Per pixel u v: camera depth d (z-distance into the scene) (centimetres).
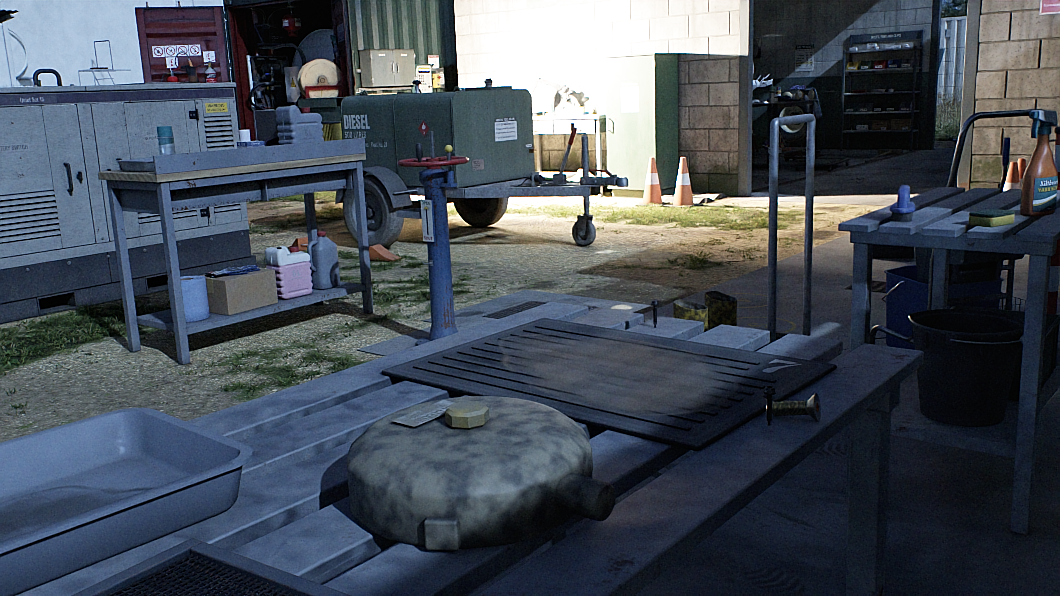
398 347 444.2
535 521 78.3
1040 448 296.2
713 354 125.8
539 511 78.4
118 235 445.9
